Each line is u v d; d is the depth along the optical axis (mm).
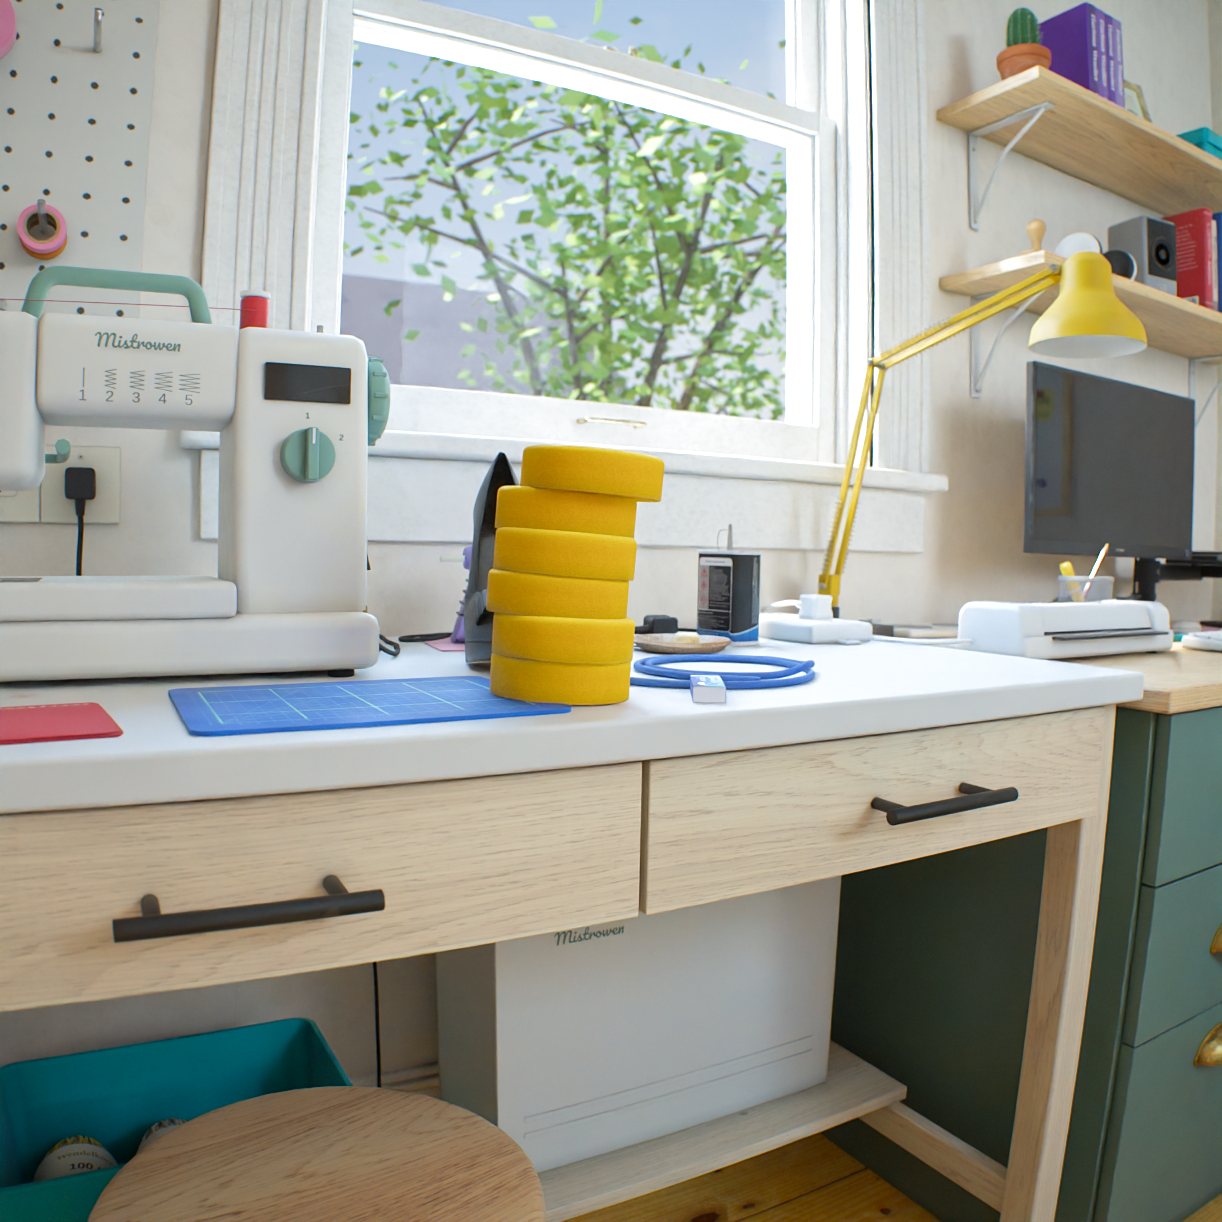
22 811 448
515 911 597
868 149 1483
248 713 581
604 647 654
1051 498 1465
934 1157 1080
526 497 656
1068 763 860
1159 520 1624
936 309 1577
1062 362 1751
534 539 646
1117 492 1554
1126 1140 950
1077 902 914
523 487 660
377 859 551
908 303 1520
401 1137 650
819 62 1554
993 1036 1095
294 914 486
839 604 1510
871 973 1284
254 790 503
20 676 652
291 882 528
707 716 642
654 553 1341
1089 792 881
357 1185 592
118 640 682
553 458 643
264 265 1048
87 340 687
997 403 1664
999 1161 1077
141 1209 544
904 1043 1225
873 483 1465
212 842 505
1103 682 859
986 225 1629
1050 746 844
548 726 588
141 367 708
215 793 493
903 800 755
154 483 1024
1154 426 1601
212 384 735
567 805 609
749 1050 1117
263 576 754
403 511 1148
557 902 610
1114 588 1875
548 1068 985
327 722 560
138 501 1017
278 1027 1034
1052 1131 936
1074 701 838
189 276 1023
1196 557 1736
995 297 1201
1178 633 1463
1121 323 1077
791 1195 1224
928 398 1548
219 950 510
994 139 1610
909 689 765
